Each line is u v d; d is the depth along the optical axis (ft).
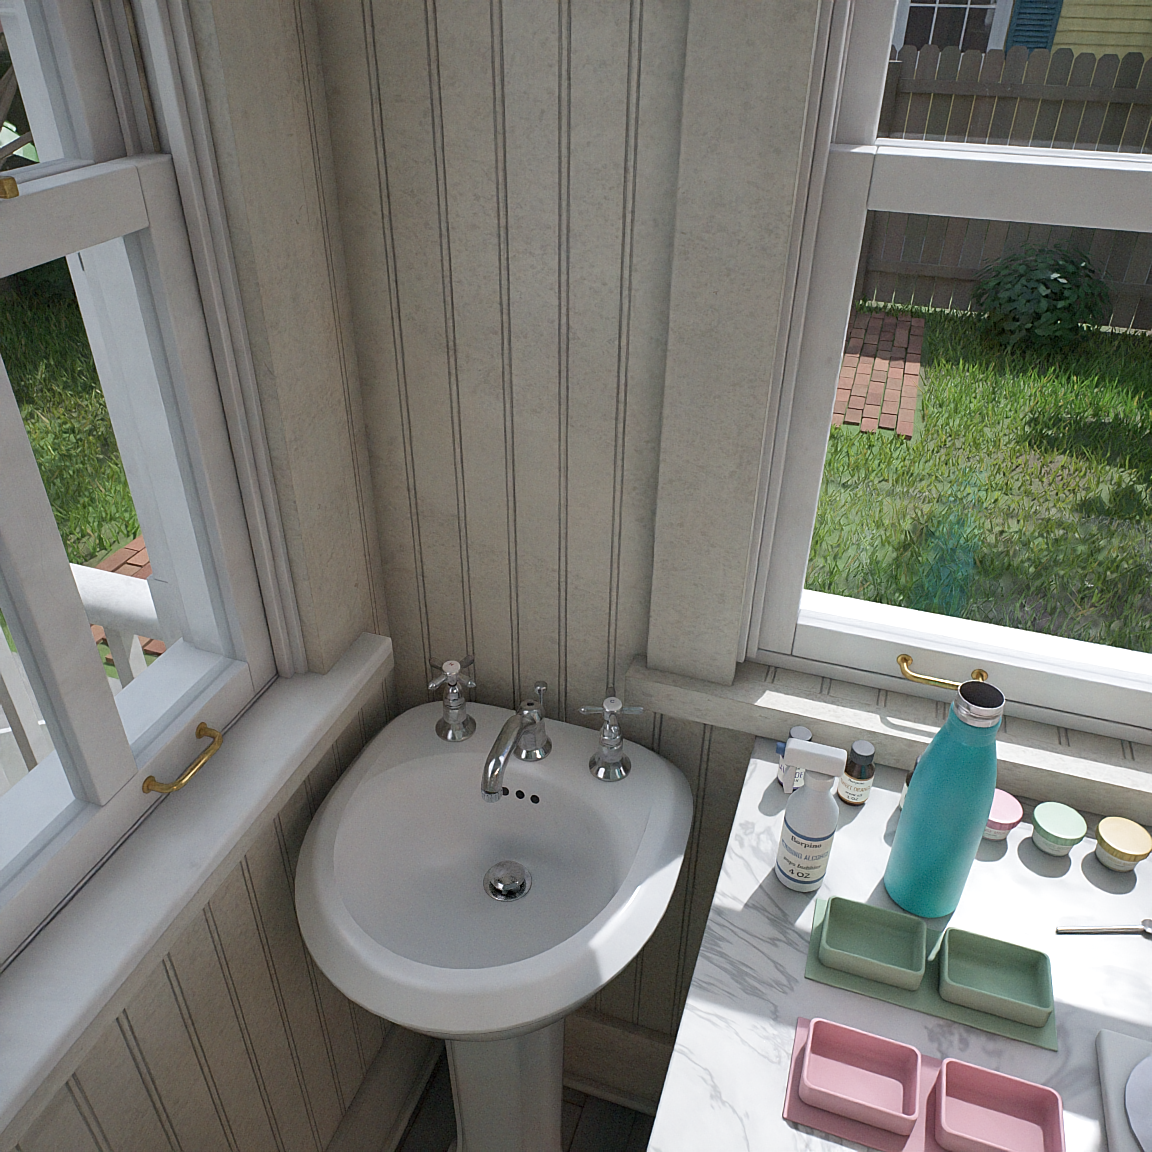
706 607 3.541
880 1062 2.607
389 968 3.078
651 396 3.254
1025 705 3.515
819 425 3.217
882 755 3.534
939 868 2.879
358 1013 4.710
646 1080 5.325
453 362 3.437
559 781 3.804
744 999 2.781
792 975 2.847
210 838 2.970
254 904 3.587
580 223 3.027
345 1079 4.708
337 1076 4.609
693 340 3.029
